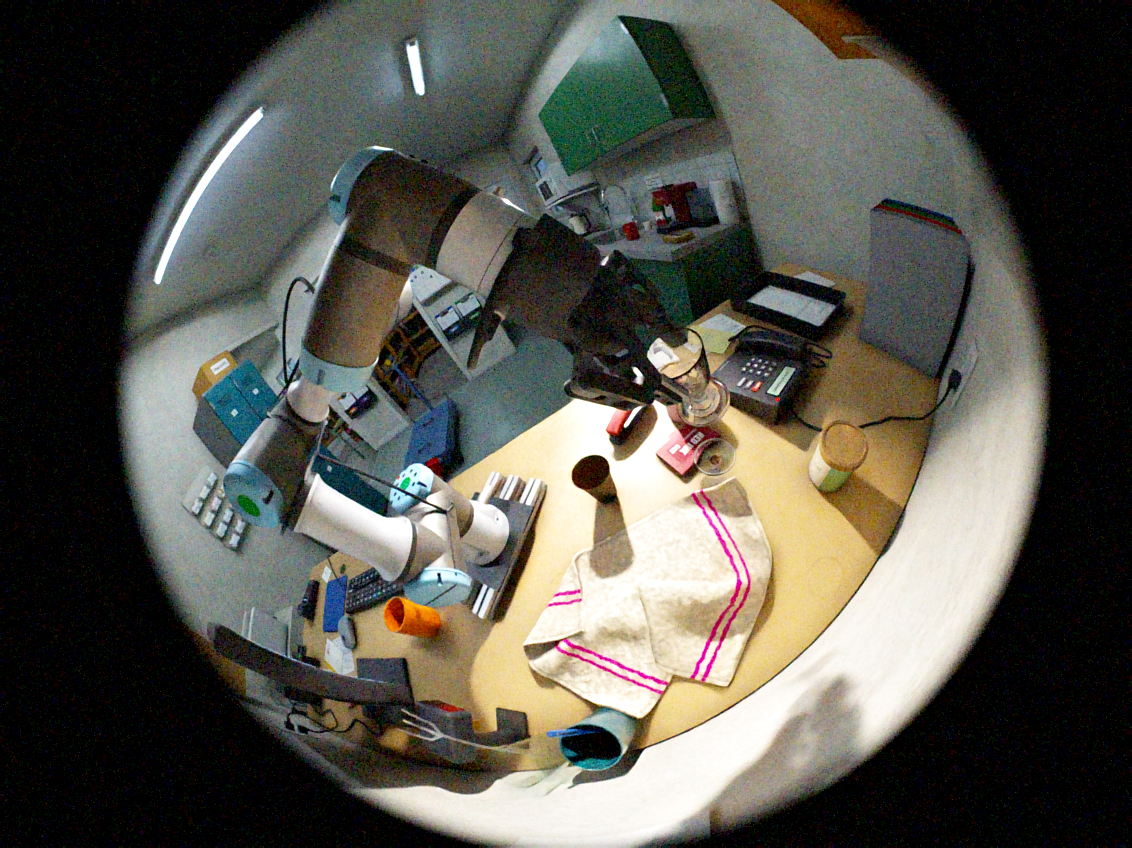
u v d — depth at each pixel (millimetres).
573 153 1331
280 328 1600
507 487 541
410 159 97
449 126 1572
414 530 246
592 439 595
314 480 164
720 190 880
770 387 425
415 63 478
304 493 145
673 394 202
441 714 108
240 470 84
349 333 116
